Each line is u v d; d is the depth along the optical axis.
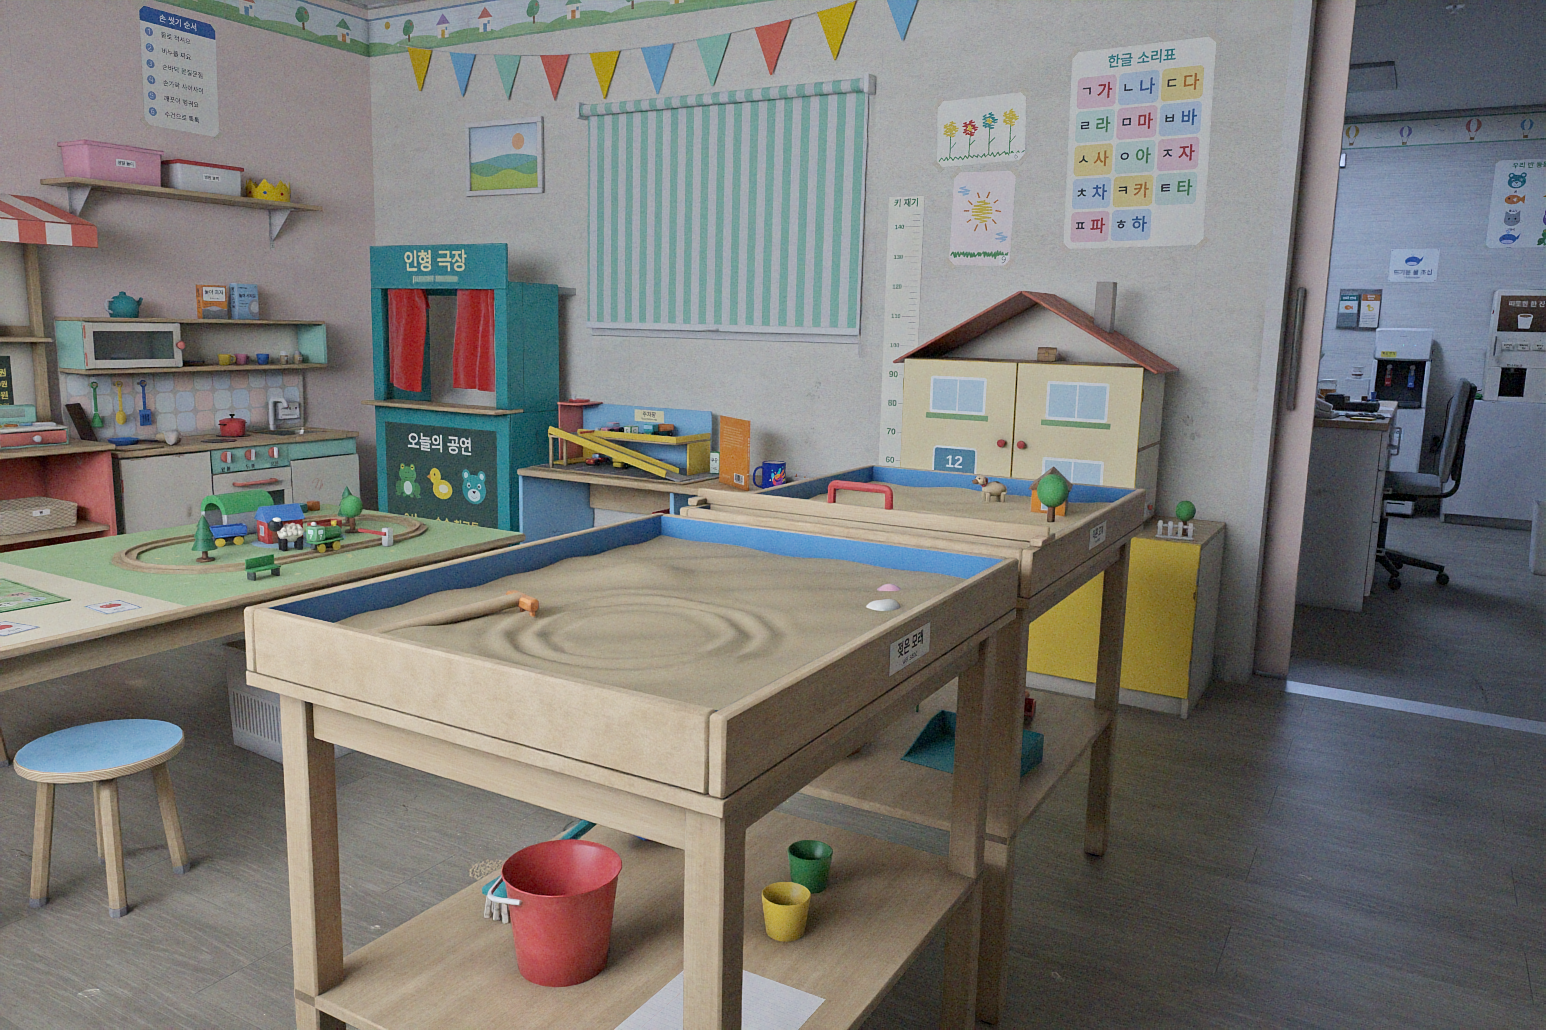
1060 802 2.563
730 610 1.349
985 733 1.526
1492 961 1.949
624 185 4.359
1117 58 3.403
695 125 4.167
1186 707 3.128
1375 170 6.881
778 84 3.986
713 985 0.959
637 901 1.469
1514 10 4.597
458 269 4.324
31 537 3.568
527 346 4.348
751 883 1.523
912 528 1.731
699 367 4.310
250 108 4.508
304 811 1.215
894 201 3.822
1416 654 3.823
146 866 2.175
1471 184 6.645
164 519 3.990
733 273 4.161
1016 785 1.685
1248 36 3.218
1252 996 1.830
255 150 4.545
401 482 4.636
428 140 4.863
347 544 2.725
